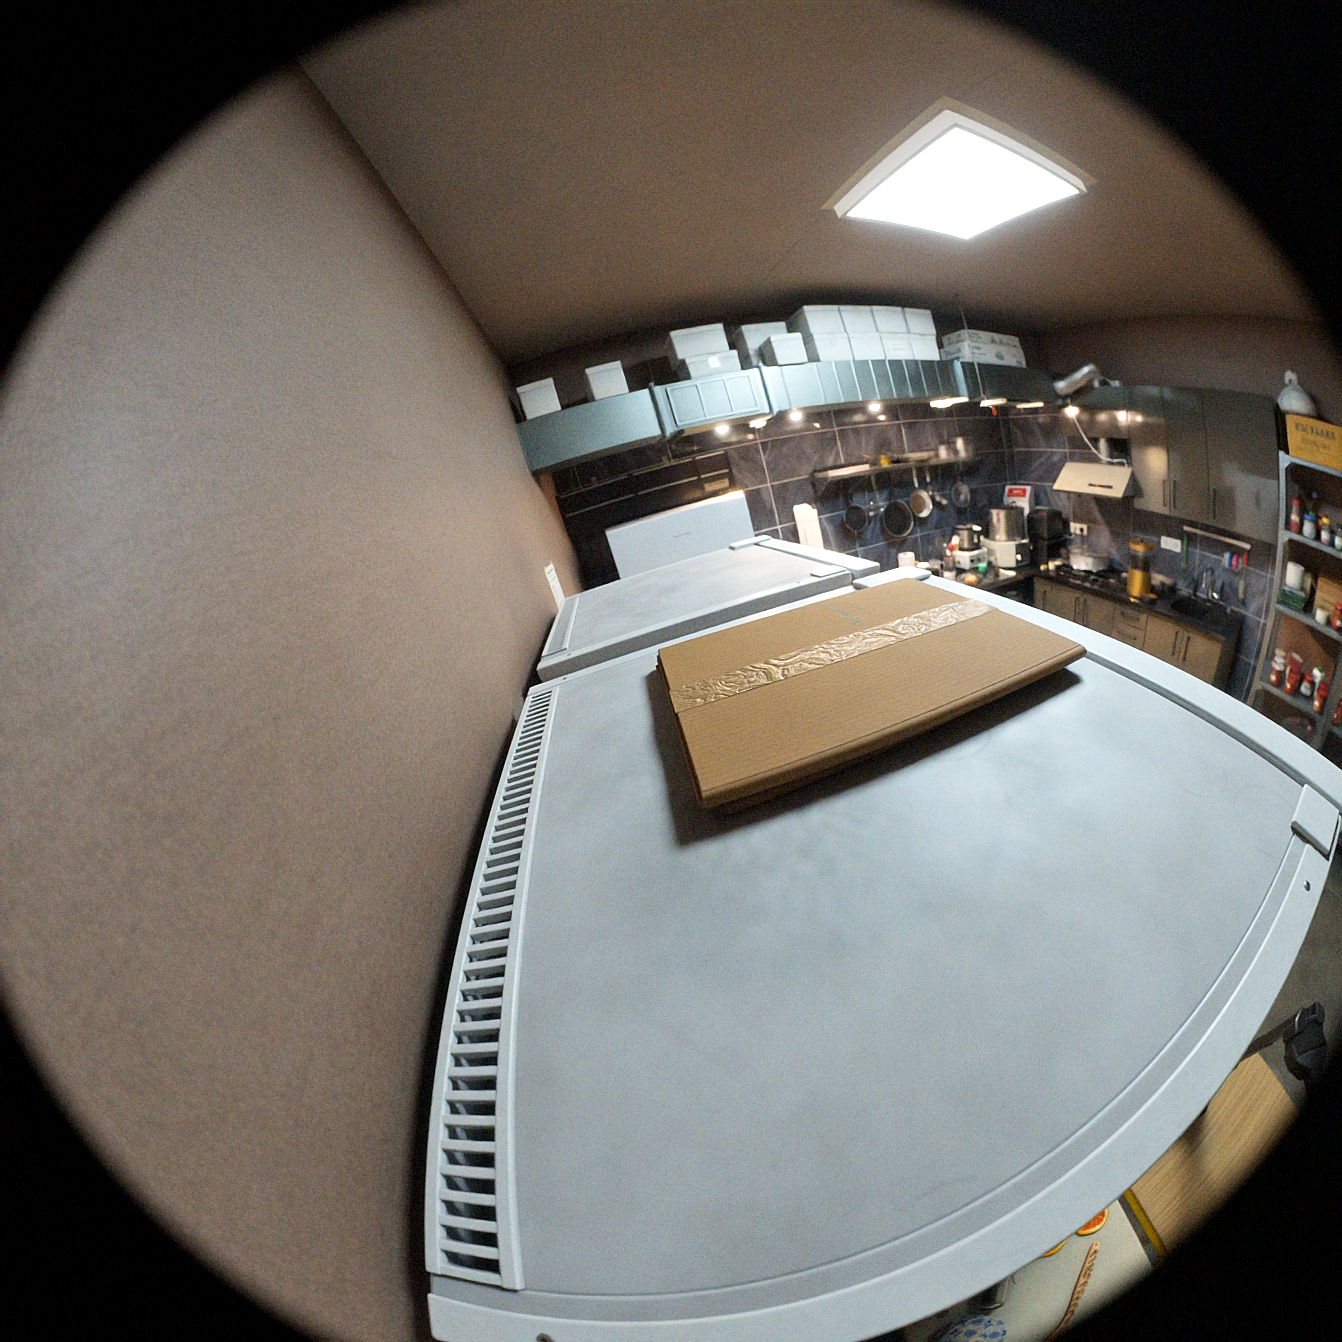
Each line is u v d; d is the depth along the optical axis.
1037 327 1.784
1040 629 0.334
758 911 0.218
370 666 0.307
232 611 0.164
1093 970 0.113
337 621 0.273
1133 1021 0.081
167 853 0.090
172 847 0.094
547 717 0.512
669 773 0.356
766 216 0.841
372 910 0.216
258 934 0.124
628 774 0.370
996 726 0.282
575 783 0.378
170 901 0.082
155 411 0.084
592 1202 0.092
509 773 0.420
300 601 0.231
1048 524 2.548
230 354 0.134
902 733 0.282
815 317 1.531
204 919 0.097
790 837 0.260
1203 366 0.770
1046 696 0.288
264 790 0.164
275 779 0.175
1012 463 2.877
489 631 0.641
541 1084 0.148
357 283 0.305
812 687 0.365
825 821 0.262
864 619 0.464
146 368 0.065
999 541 2.781
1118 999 0.094
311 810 0.197
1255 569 0.999
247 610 0.177
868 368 1.662
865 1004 0.153
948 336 1.759
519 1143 0.118
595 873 0.275
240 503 0.171
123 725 0.081
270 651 0.194
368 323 0.348
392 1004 0.189
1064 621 0.376
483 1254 0.060
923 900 0.189
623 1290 0.052
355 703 0.274
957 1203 0.058
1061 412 1.947
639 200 0.688
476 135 0.291
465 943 0.233
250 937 0.118
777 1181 0.092
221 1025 0.076
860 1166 0.088
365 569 0.327
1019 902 0.164
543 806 0.359
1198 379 0.864
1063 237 0.597
